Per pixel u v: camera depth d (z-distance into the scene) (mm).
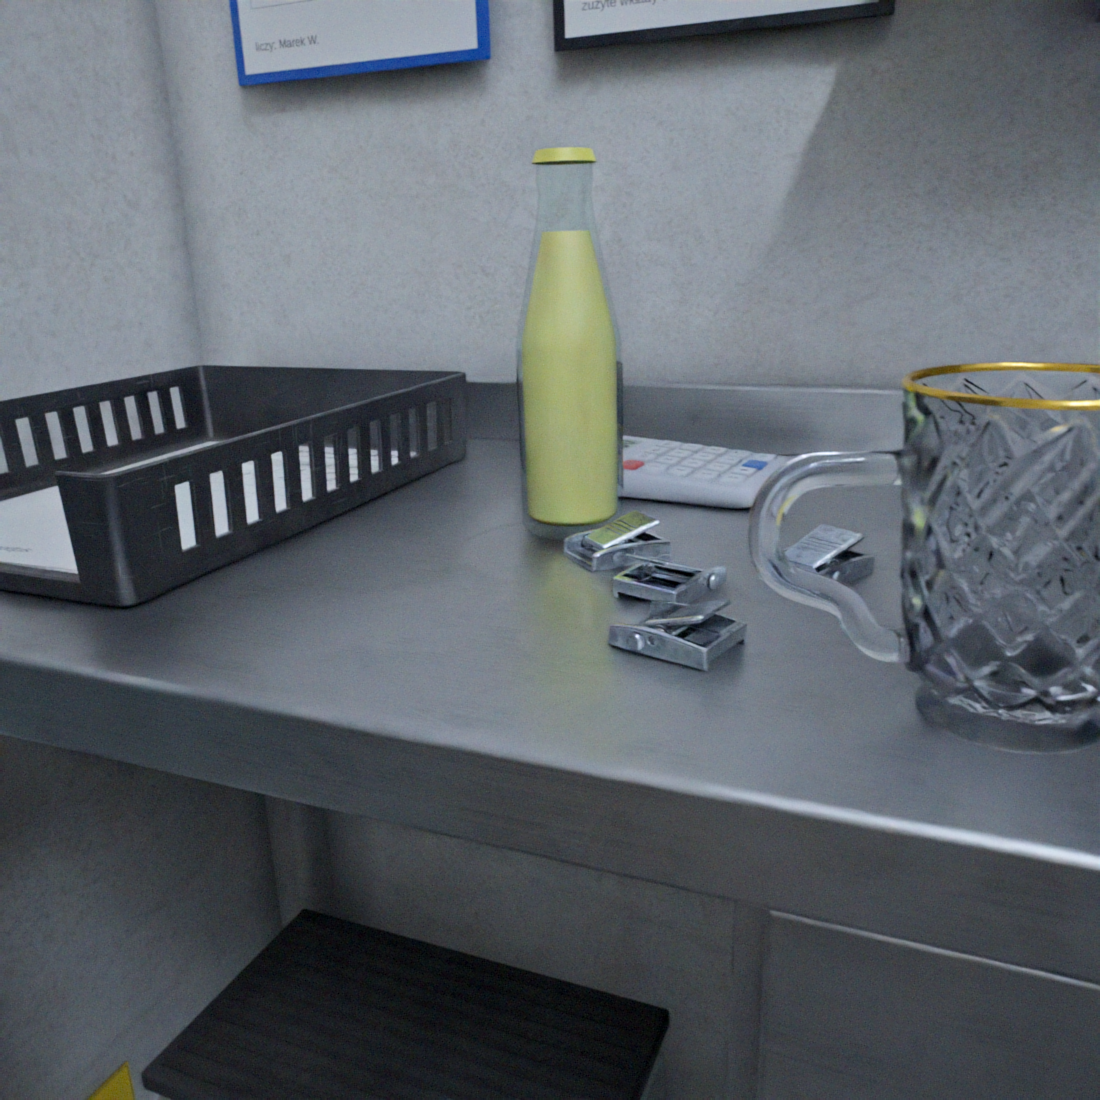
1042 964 266
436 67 754
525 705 346
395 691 360
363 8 738
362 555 518
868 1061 309
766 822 287
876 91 644
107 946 881
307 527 565
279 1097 726
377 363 853
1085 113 604
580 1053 755
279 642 408
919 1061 302
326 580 481
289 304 870
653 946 924
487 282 790
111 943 885
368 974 846
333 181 817
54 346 772
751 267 707
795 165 676
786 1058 321
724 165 694
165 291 873
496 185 764
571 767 309
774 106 670
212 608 448
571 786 310
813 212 680
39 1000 817
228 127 841
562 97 724
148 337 860
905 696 343
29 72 730
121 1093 911
